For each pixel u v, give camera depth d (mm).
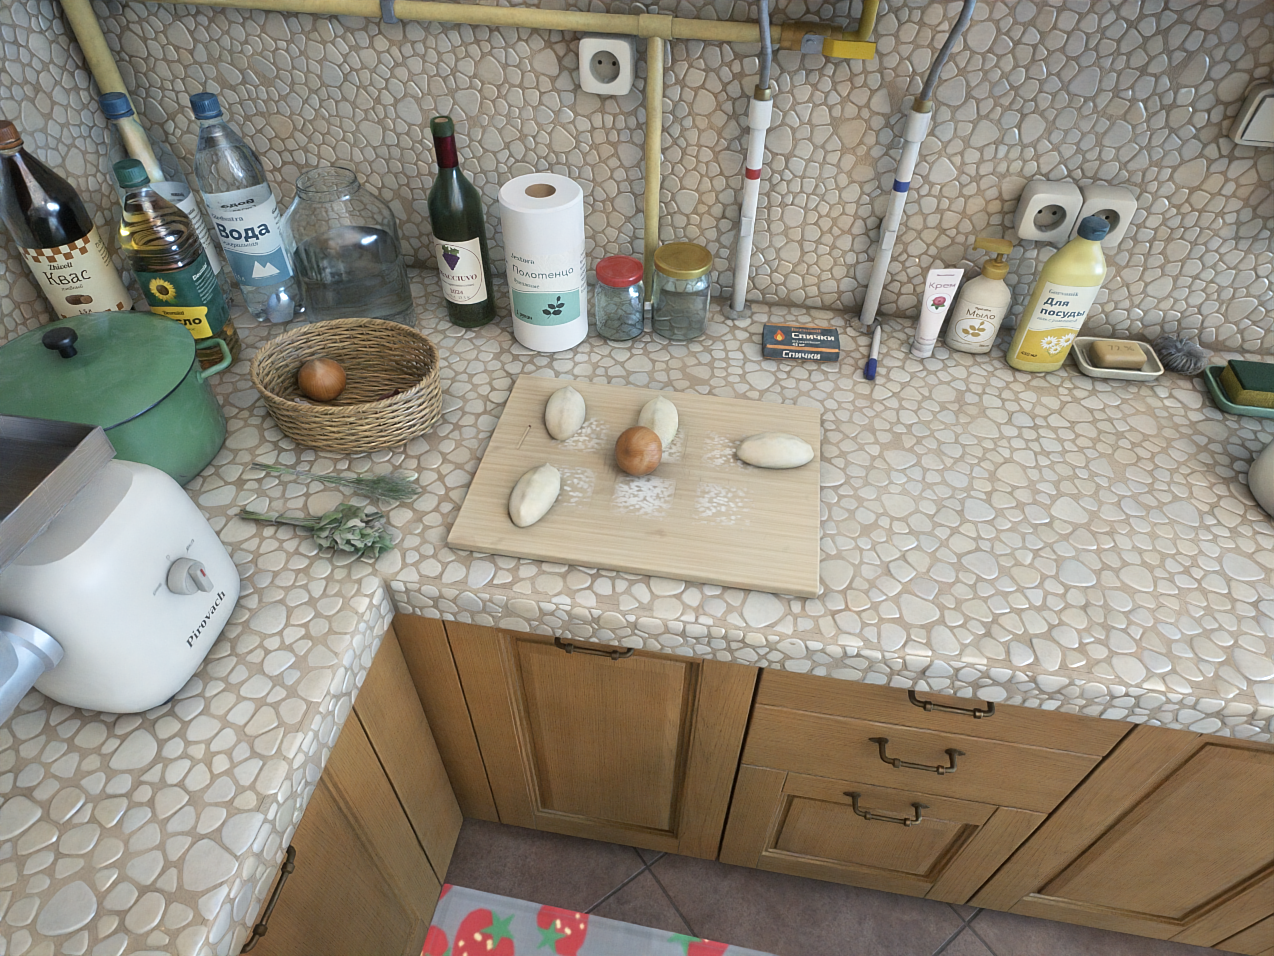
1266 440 1064
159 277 1021
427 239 1298
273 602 862
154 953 627
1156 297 1166
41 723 760
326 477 962
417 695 1146
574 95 1098
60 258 1015
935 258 1179
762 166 1124
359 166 1226
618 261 1158
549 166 1176
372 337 1102
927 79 960
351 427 981
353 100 1154
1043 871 1230
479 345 1191
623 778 1244
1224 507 978
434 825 1302
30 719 763
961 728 977
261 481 989
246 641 827
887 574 900
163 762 736
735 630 848
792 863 1370
